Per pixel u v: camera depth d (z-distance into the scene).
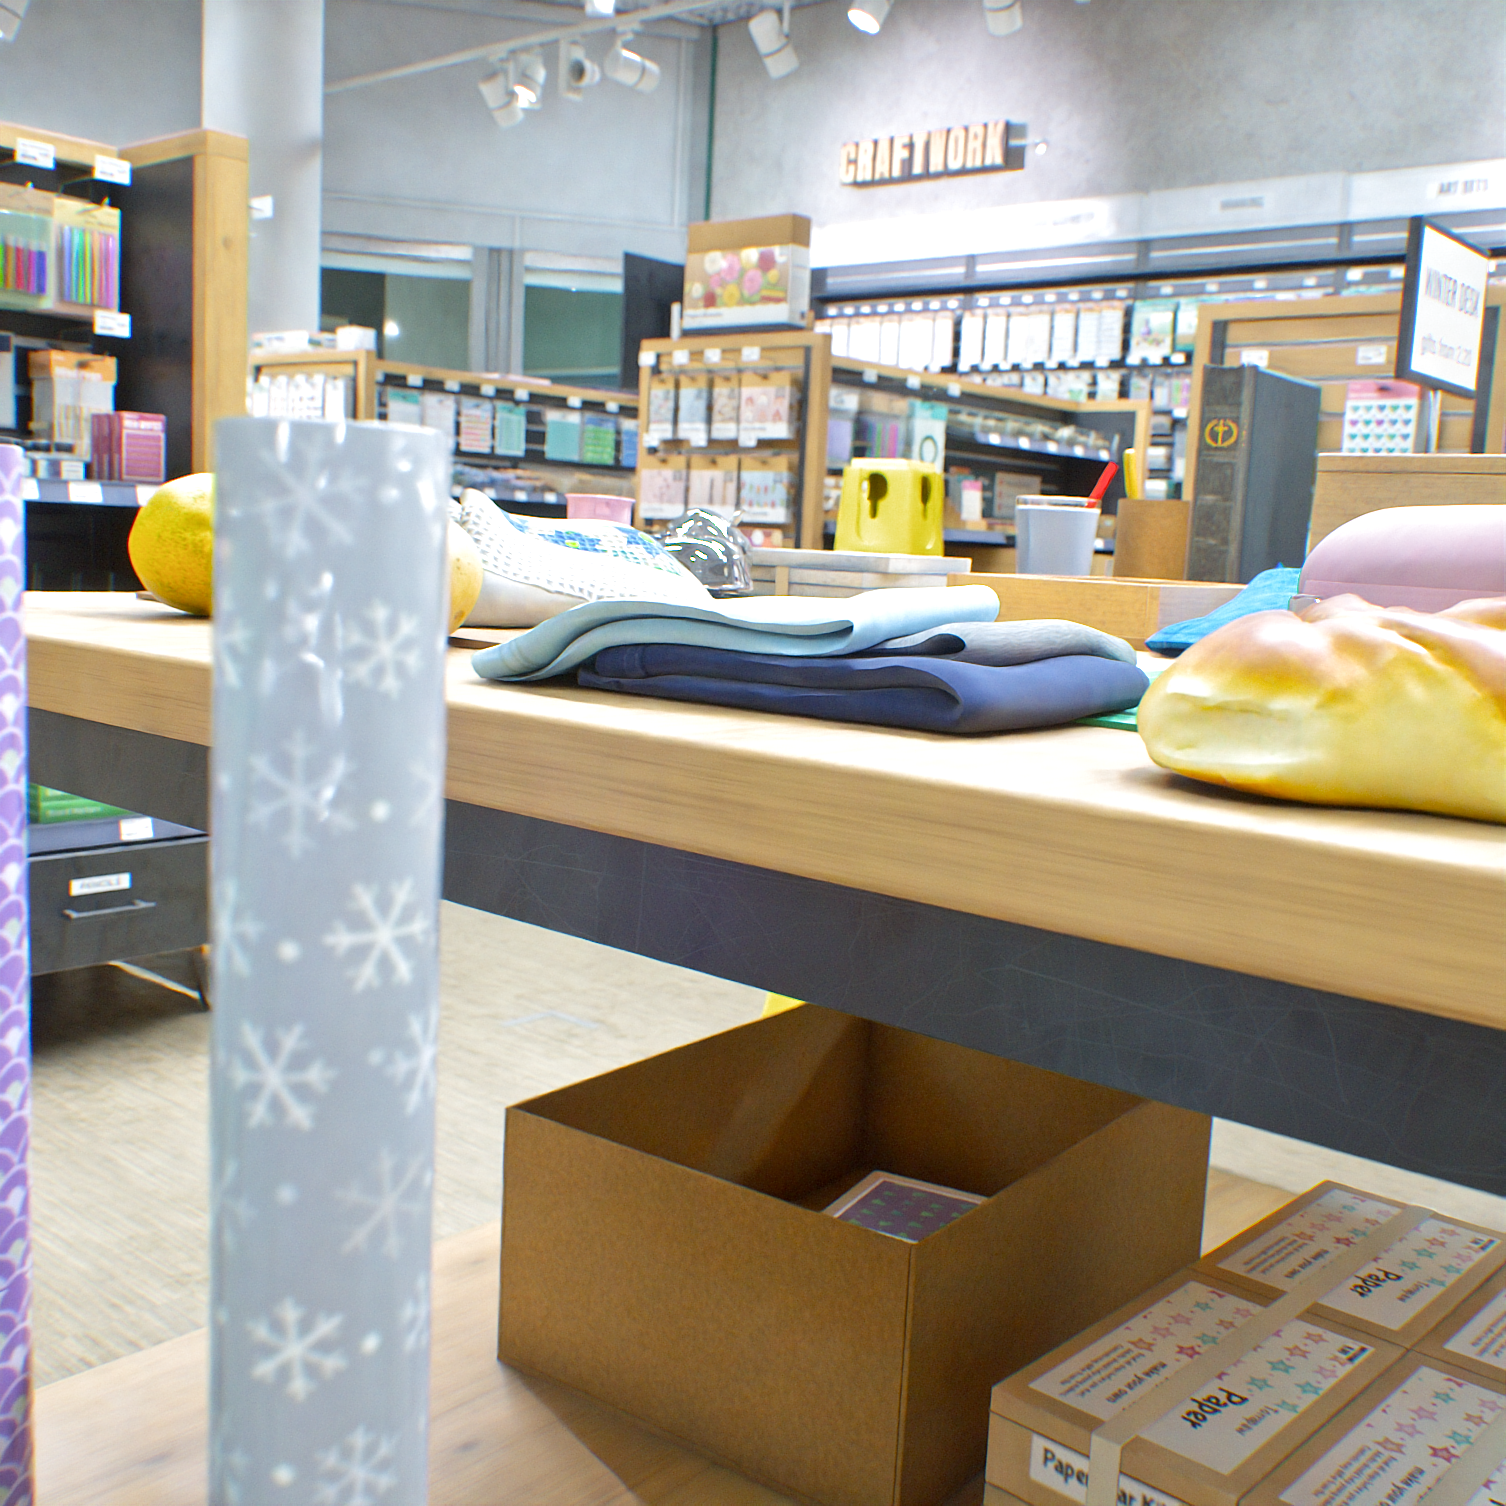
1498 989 0.313
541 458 6.347
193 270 2.455
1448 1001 0.319
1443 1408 0.801
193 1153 2.053
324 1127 0.264
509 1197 1.086
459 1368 1.093
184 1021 2.582
